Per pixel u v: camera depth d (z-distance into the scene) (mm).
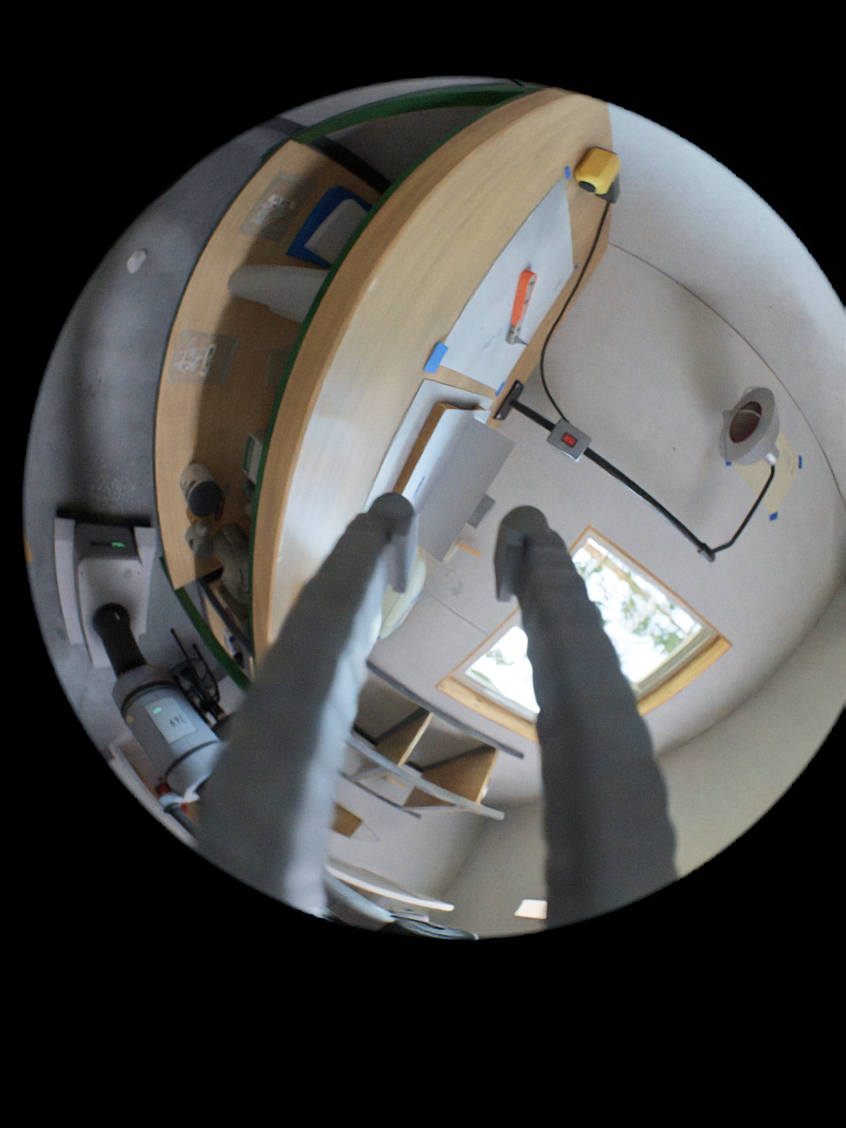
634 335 542
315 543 289
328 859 476
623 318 538
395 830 1051
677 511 616
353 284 140
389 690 1221
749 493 511
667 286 453
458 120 141
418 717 1190
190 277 272
